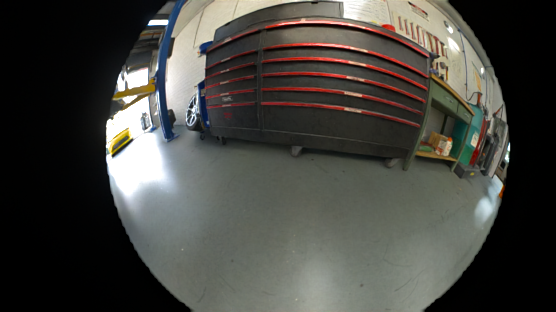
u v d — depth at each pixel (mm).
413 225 351
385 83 526
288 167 830
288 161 898
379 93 563
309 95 647
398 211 465
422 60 361
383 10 487
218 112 790
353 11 623
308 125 733
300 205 546
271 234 385
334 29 428
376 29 364
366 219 459
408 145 661
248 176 699
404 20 454
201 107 919
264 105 714
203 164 724
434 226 277
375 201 558
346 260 284
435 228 261
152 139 983
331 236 394
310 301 129
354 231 407
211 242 261
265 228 407
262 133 810
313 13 415
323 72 572
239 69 610
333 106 625
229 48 529
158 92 581
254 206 504
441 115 916
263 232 387
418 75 427
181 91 1410
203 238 258
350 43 458
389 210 485
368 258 274
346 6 597
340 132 719
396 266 193
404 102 543
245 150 997
